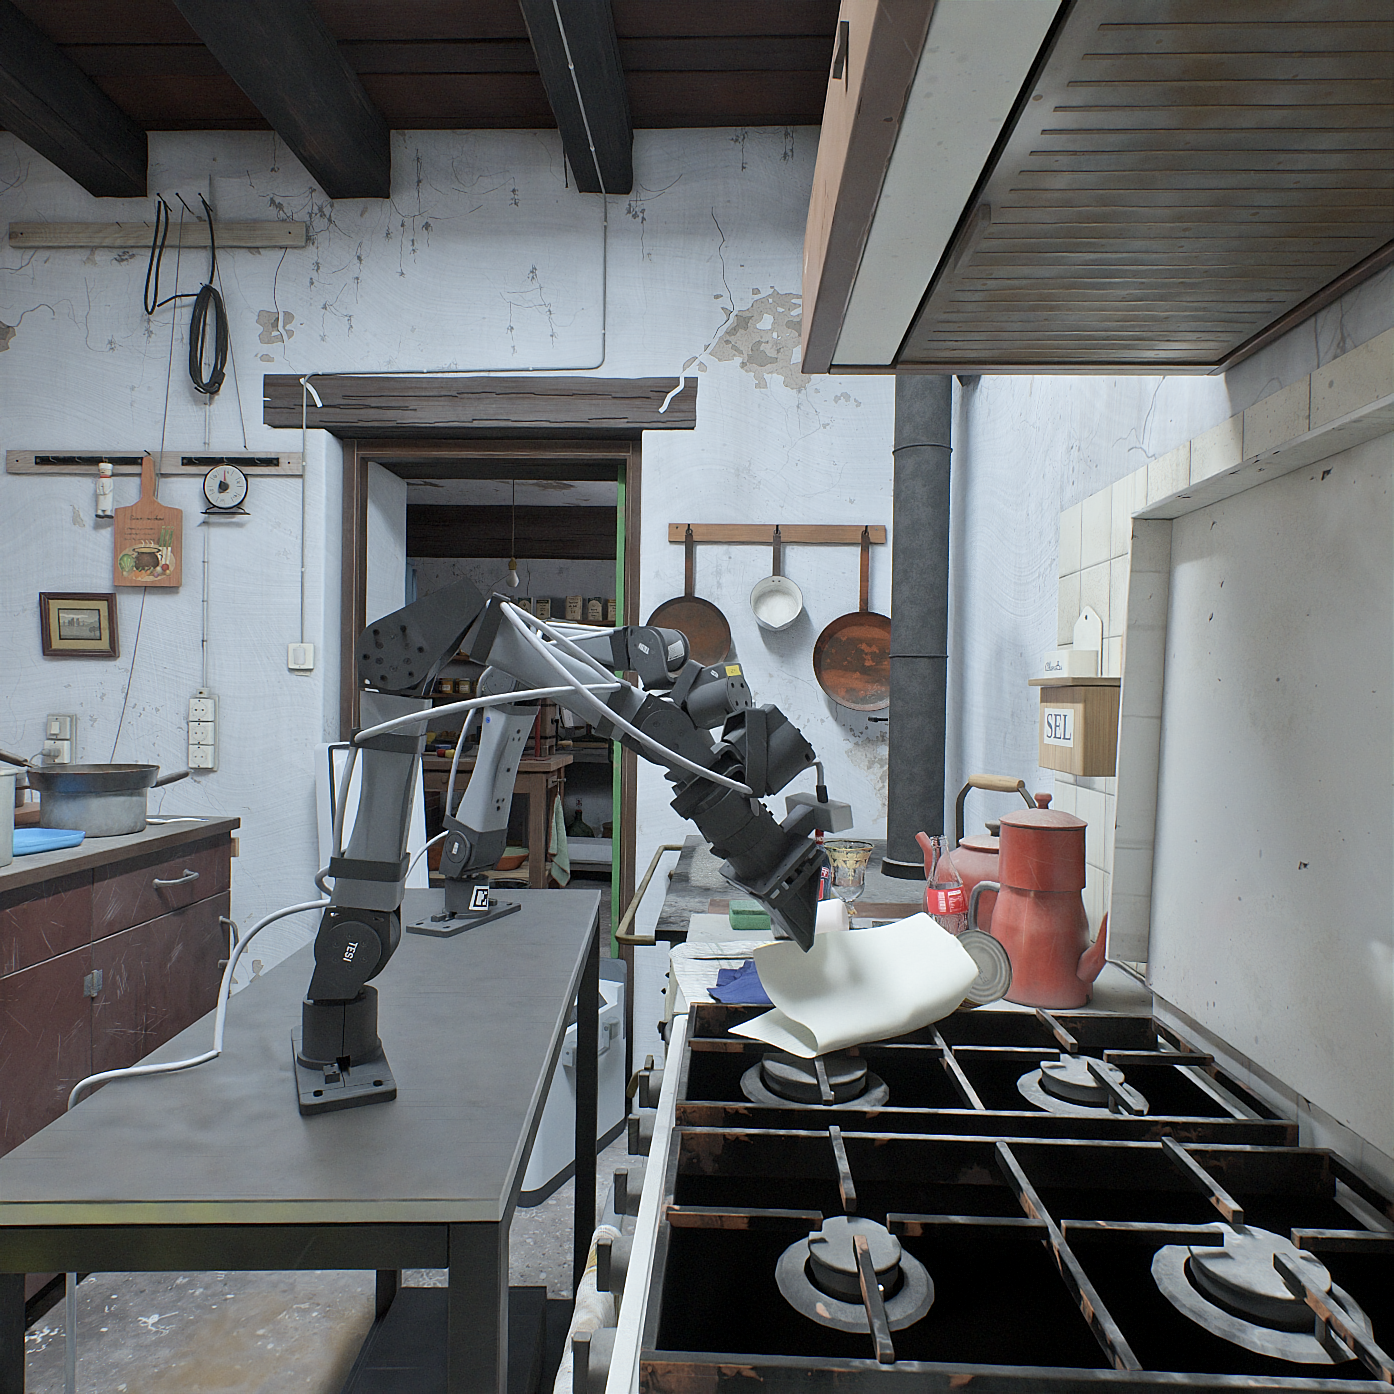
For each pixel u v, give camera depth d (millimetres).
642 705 841
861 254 725
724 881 1891
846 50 599
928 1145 675
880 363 968
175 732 2600
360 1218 613
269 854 2594
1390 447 651
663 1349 501
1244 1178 667
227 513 2538
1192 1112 801
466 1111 744
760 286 2529
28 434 2607
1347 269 743
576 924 1351
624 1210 752
